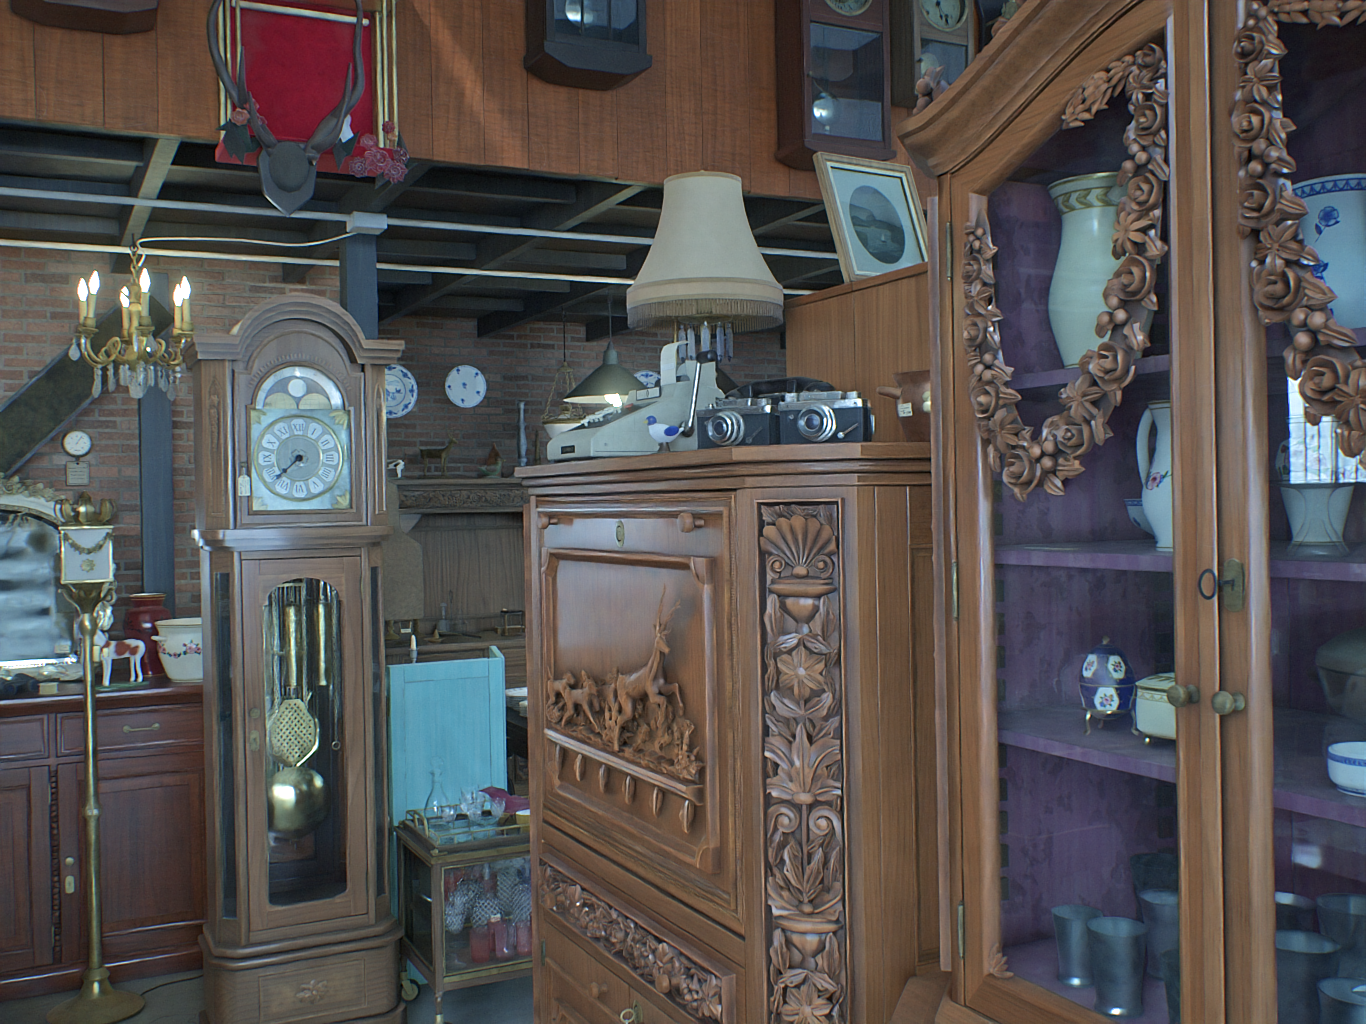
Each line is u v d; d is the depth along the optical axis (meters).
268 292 5.124
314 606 3.876
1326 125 1.620
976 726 1.540
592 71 3.355
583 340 7.221
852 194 2.734
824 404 1.914
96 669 4.591
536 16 3.356
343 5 3.182
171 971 4.388
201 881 4.452
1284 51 1.145
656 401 2.449
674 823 2.064
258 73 3.115
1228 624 1.214
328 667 3.881
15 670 4.502
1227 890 1.221
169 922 4.407
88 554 3.989
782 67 3.724
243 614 3.684
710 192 2.686
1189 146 1.243
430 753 4.211
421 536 6.780
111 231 4.393
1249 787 1.192
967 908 1.561
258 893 3.700
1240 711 1.204
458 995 4.149
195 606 5.003
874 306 2.521
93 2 2.828
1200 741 1.246
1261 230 1.167
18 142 3.375
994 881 1.527
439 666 4.223
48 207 4.239
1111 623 1.798
